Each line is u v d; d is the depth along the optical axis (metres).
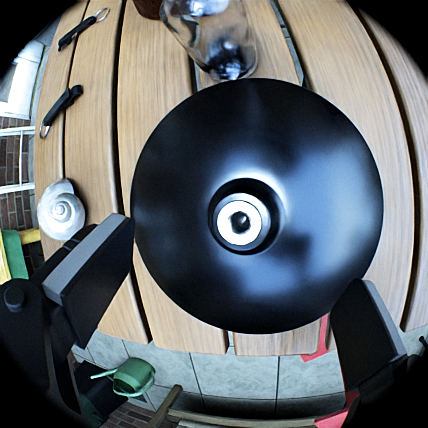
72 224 0.159
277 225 0.101
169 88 0.145
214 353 0.159
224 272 0.115
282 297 0.112
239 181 0.105
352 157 0.100
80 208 0.166
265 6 0.115
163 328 0.169
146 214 0.134
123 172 0.162
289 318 0.119
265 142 0.103
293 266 0.105
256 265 0.109
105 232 0.054
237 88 0.115
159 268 0.138
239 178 0.106
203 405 1.079
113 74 0.161
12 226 1.134
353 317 0.060
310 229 0.101
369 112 0.110
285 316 0.118
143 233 0.139
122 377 0.958
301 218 0.101
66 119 0.178
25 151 1.251
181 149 0.119
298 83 0.121
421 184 0.103
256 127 0.105
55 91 0.183
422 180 0.102
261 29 0.121
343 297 0.071
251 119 0.107
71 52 0.175
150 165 0.132
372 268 0.120
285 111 0.104
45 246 0.207
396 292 0.115
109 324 0.189
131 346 1.153
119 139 0.161
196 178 0.113
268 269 0.108
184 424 0.815
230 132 0.109
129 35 0.150
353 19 0.096
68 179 0.182
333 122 0.102
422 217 0.105
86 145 0.172
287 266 0.106
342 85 0.112
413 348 0.677
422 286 0.107
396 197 0.111
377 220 0.103
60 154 0.185
